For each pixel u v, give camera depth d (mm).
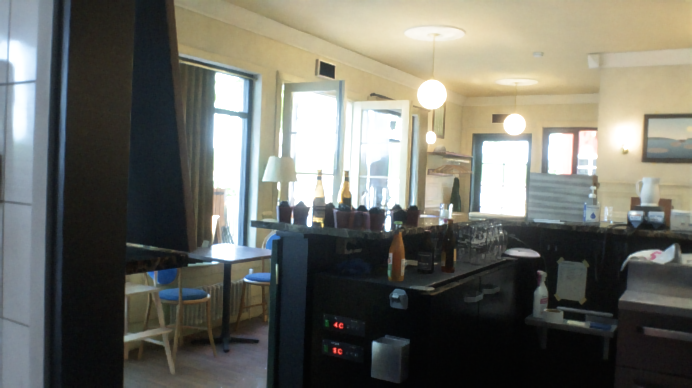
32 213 915
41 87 907
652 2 4391
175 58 1320
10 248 977
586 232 3105
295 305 2364
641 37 5431
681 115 5835
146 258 1289
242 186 5589
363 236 2196
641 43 5654
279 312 2407
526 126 9439
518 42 5898
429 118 8871
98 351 968
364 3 4823
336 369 2287
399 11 5009
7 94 980
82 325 940
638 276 2561
